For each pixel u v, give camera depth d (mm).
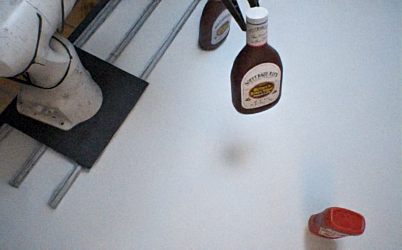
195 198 868
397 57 1089
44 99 825
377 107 1010
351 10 1157
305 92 1016
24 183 857
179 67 1024
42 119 891
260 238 838
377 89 1036
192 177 889
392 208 890
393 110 1009
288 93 1011
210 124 954
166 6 1116
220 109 976
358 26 1131
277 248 831
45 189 854
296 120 976
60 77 733
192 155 914
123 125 937
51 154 891
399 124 992
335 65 1062
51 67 681
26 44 581
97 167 884
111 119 913
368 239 854
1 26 553
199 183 884
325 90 1023
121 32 1062
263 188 889
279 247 833
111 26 1069
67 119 889
